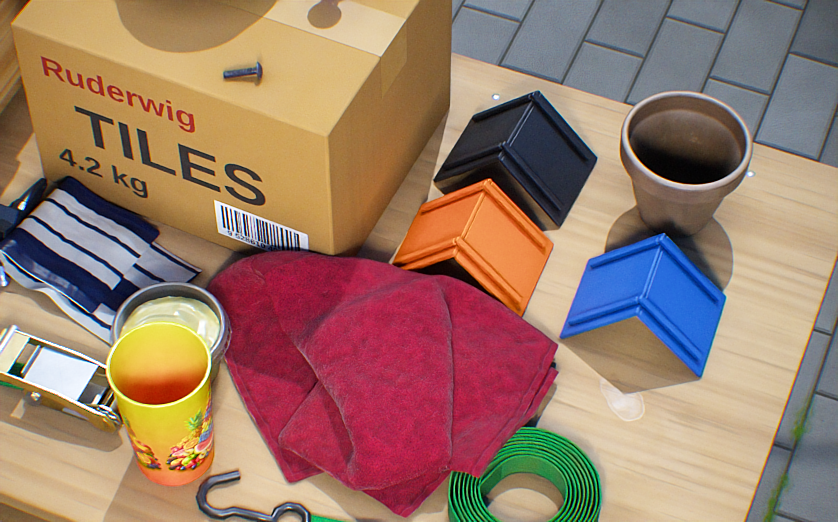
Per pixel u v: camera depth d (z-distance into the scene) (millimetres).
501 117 1719
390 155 1662
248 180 1585
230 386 1588
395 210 1706
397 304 1566
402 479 1497
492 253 1623
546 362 1575
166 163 1621
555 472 1513
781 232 1690
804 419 2475
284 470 1531
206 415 1476
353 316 1567
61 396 1538
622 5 2952
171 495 1522
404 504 1507
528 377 1564
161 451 1480
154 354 1498
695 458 1543
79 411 1545
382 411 1508
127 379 1494
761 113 2811
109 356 1452
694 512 1512
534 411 1548
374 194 1659
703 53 2888
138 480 1530
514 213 1646
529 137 1687
